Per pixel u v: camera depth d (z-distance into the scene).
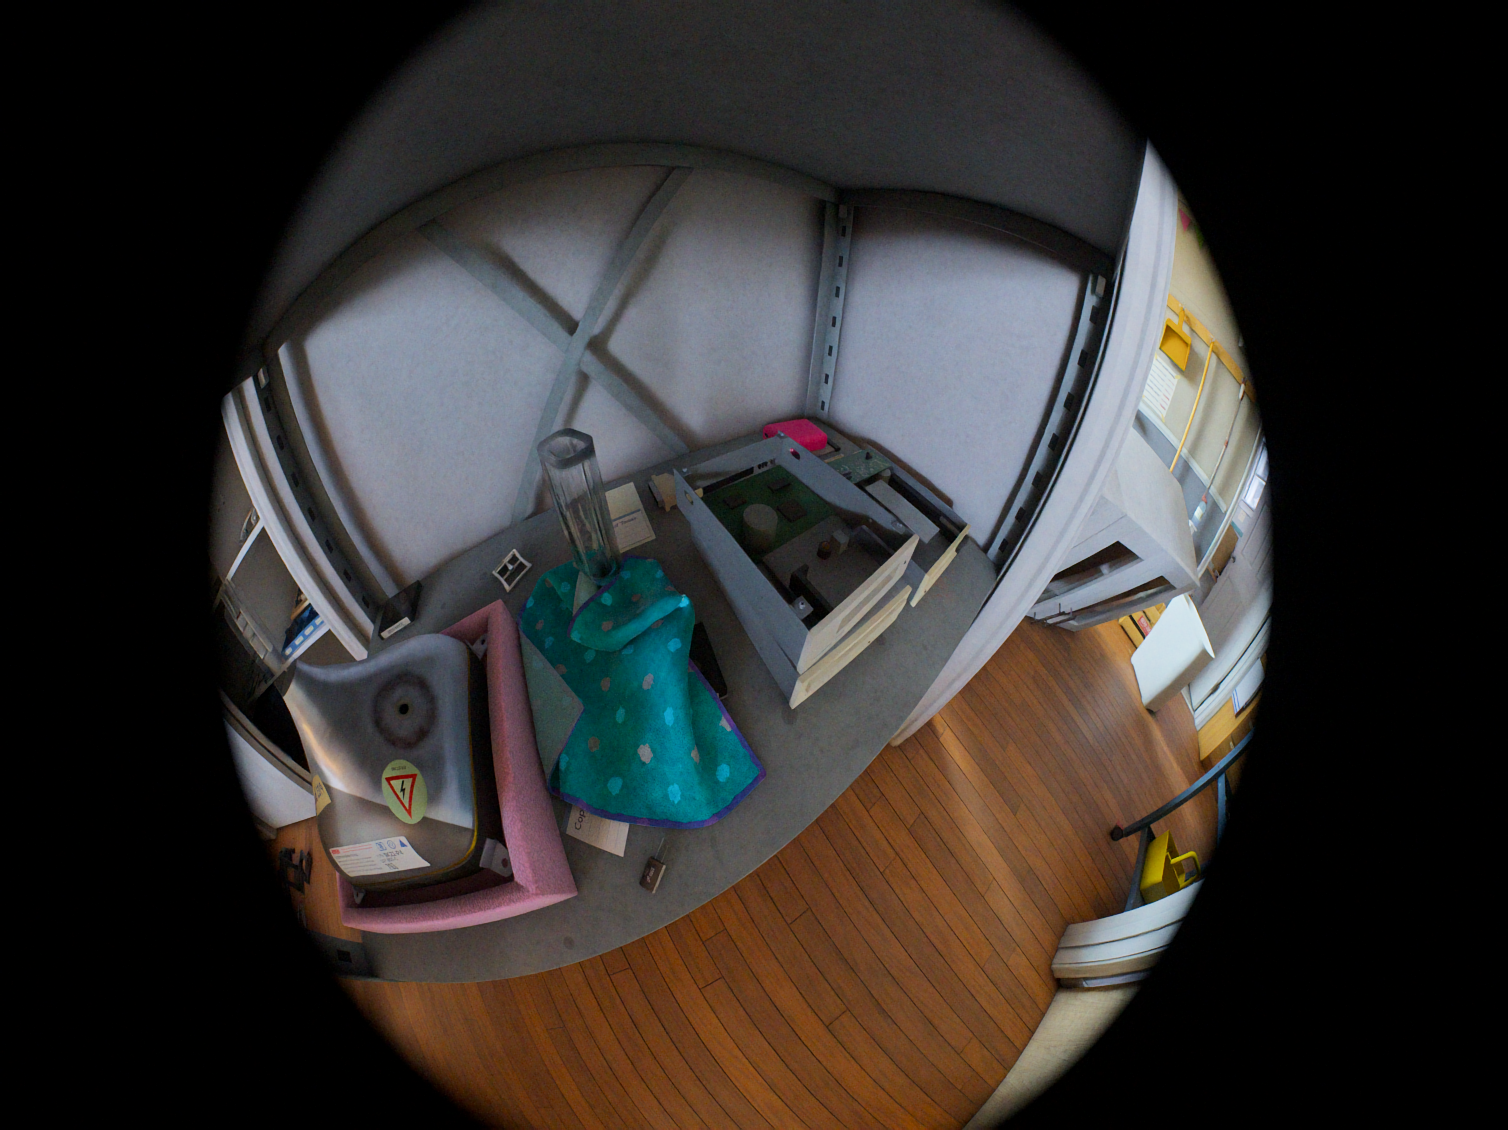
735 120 0.161
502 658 0.188
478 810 0.111
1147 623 0.645
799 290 0.449
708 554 0.314
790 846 0.555
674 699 0.205
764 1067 0.203
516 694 0.191
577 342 0.301
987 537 0.371
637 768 0.195
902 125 0.113
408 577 0.293
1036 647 0.851
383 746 0.076
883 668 0.257
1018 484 0.303
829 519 0.291
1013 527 0.311
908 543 0.235
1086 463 0.196
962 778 0.609
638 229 0.260
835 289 0.440
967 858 0.466
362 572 0.209
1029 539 0.295
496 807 0.129
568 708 0.199
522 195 0.171
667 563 0.332
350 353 0.110
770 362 0.508
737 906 0.467
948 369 0.346
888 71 0.059
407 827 0.066
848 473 0.376
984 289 0.246
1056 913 0.248
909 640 0.275
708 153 0.228
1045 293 0.175
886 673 0.254
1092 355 0.144
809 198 0.345
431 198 0.091
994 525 0.355
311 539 0.130
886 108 0.099
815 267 0.434
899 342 0.400
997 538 0.339
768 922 0.443
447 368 0.224
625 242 0.262
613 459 0.445
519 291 0.226
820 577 0.244
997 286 0.228
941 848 0.502
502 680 0.176
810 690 0.220
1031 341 0.220
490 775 0.140
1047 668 0.784
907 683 0.246
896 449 0.484
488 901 0.082
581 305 0.296
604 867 0.149
